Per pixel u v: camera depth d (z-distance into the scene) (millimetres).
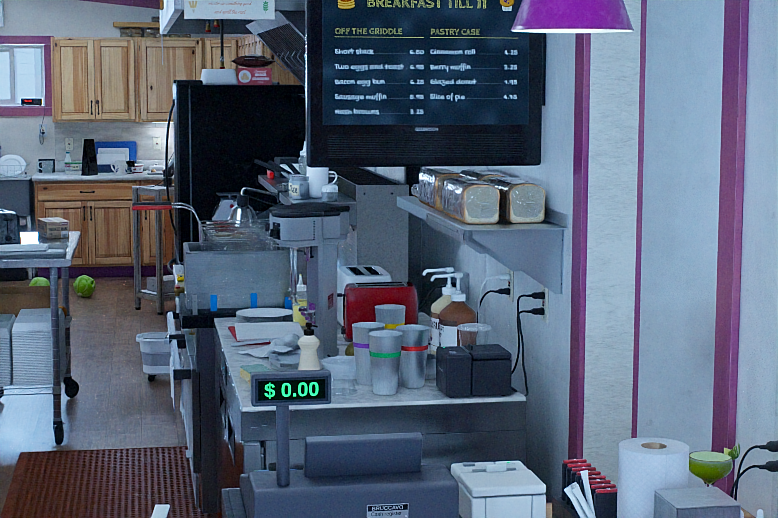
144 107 13181
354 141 4290
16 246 7259
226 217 8788
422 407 4069
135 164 13262
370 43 4262
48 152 13404
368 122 4289
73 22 13304
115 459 6865
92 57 13051
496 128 4358
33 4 13225
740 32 2935
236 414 4183
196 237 9048
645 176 4454
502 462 2882
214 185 9029
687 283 4519
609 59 3978
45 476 6566
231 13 4939
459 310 4554
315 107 4259
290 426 4011
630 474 2553
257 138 9039
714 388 3103
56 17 13273
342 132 4281
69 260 6965
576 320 4084
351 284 4987
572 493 2397
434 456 4092
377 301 4905
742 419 3004
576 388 4095
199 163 8997
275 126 9049
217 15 4932
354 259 5622
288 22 5473
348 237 5773
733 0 2964
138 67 13150
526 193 4320
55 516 5985
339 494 2404
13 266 6924
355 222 5516
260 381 2378
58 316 7074
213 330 5438
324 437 2455
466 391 4104
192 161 8988
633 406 4110
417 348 4212
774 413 2850
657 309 4512
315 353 4308
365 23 4252
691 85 4445
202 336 5469
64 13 13281
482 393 4112
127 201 12964
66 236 7853
